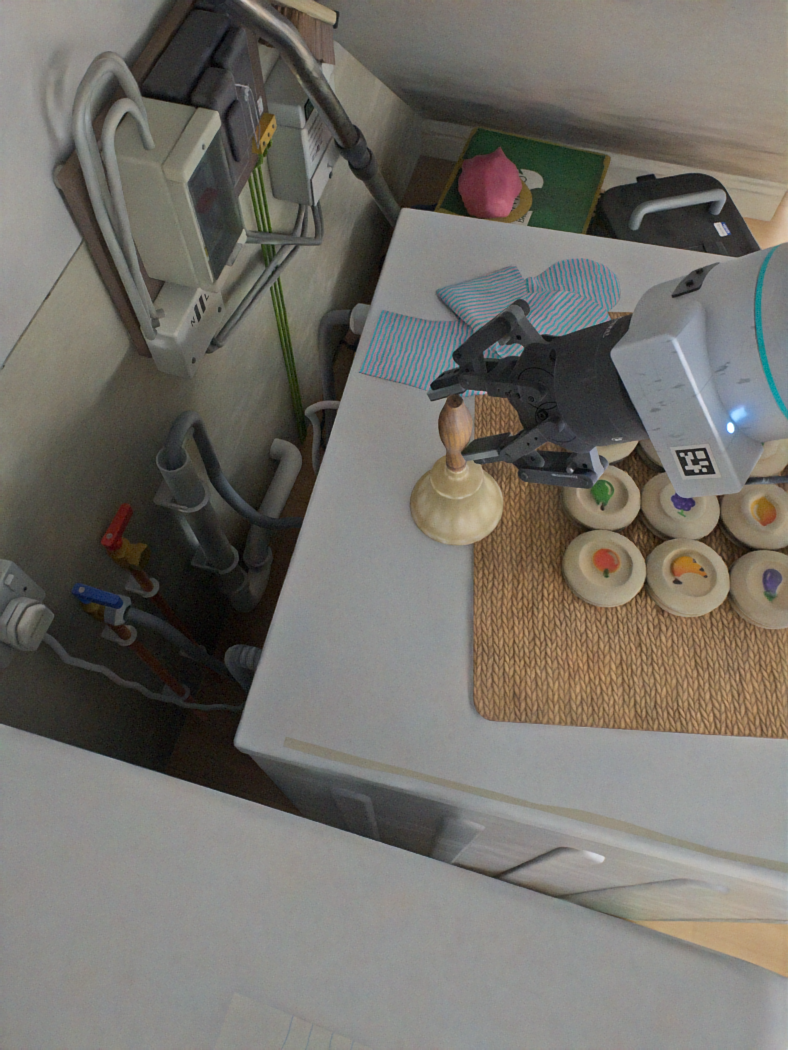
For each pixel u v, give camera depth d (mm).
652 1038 288
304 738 619
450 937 303
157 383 1015
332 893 311
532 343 504
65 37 694
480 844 843
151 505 1091
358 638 654
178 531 1205
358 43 1305
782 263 374
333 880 313
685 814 587
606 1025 290
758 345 375
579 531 689
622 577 650
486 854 922
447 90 1576
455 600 666
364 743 616
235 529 1459
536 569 674
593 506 681
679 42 937
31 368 760
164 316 883
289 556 1619
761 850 575
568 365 474
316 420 876
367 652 648
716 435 395
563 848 697
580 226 1626
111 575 1031
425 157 2140
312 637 655
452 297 795
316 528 700
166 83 763
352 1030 291
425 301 814
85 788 331
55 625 928
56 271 764
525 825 638
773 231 1987
